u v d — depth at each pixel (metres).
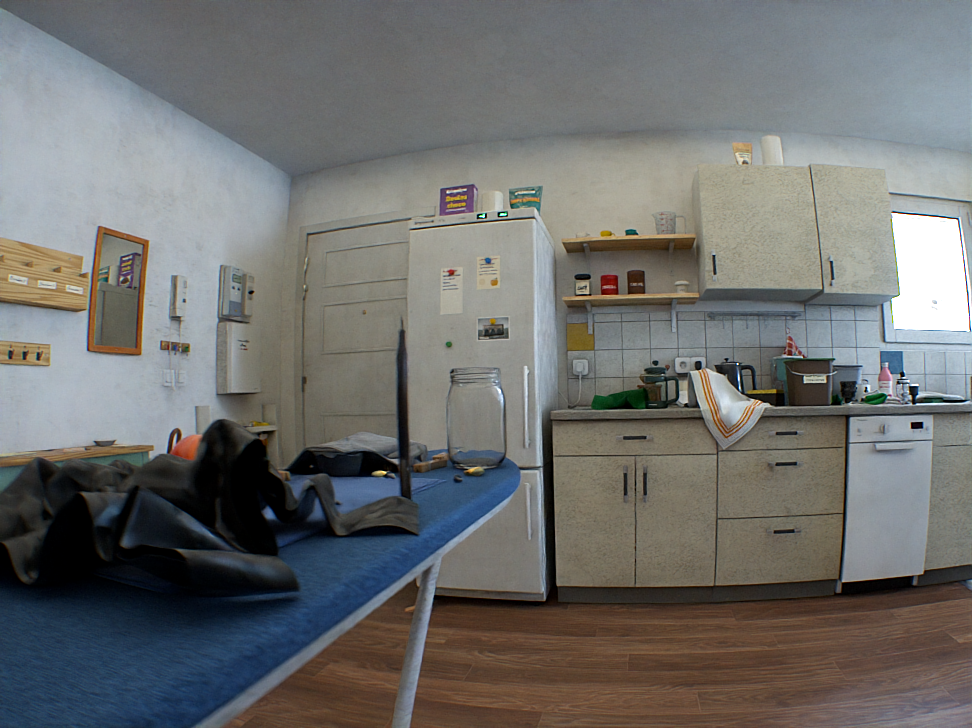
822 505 2.267
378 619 2.226
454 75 2.270
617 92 2.483
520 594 2.425
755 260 2.529
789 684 1.567
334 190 3.169
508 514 2.360
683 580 2.355
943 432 2.180
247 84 2.045
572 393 2.982
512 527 2.359
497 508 0.589
